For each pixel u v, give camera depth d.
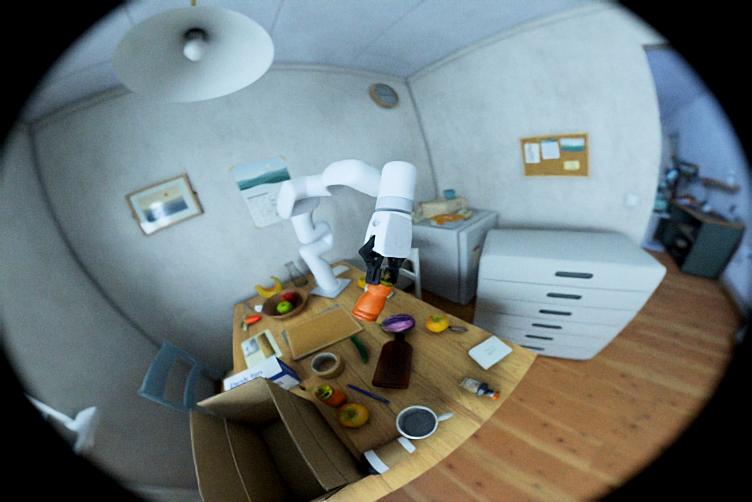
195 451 0.093
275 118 0.829
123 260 0.557
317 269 0.864
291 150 0.949
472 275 1.310
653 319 0.507
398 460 0.173
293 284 1.097
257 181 0.900
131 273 0.592
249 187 0.885
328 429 0.265
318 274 0.879
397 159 1.379
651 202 0.427
